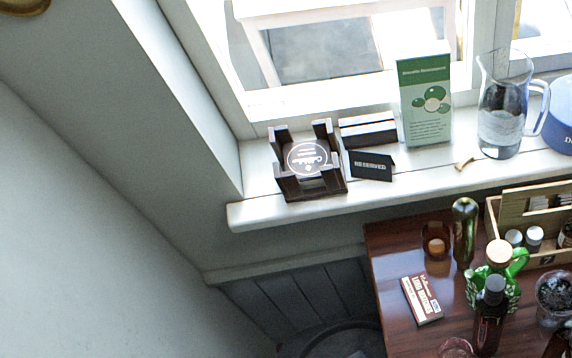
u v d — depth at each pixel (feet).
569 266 3.558
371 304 5.089
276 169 2.968
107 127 2.458
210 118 2.854
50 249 2.194
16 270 1.973
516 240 3.253
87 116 2.377
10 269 1.943
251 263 3.862
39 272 2.096
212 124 2.866
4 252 1.932
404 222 3.607
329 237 3.800
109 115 2.401
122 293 2.677
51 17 1.950
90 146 2.534
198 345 3.469
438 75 2.874
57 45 2.050
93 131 2.459
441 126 3.255
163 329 3.032
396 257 3.506
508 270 3.101
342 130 3.235
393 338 3.298
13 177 2.067
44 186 2.245
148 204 3.010
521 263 3.029
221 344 3.883
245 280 4.021
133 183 2.829
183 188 2.960
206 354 3.568
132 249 2.878
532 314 3.413
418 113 3.103
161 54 2.332
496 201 3.417
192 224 3.276
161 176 2.833
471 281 3.083
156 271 3.104
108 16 1.997
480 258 3.540
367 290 4.778
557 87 3.276
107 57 2.145
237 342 4.240
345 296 4.779
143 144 2.602
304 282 4.339
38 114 2.307
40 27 1.973
